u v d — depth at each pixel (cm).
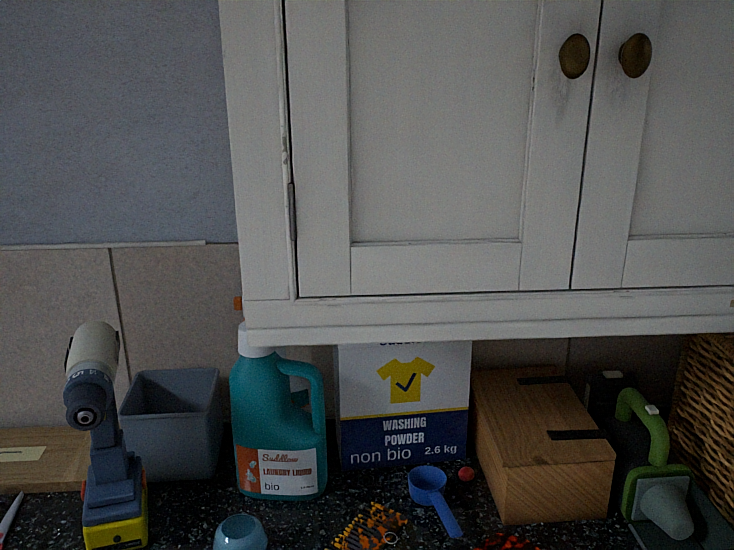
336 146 70.1
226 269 108.9
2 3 93.5
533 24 67.6
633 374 108.8
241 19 65.1
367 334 77.7
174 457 103.2
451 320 78.4
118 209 105.2
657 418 93.9
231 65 66.6
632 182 73.3
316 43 66.2
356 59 67.9
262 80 67.3
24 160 101.7
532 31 67.8
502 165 72.8
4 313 109.7
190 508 99.4
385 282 76.2
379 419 104.2
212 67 98.2
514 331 78.6
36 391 115.4
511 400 105.2
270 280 75.3
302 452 97.1
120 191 104.2
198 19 95.7
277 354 97.1
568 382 109.8
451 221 74.9
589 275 77.2
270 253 74.1
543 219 74.3
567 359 118.9
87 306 110.0
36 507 99.9
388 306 77.3
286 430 96.3
